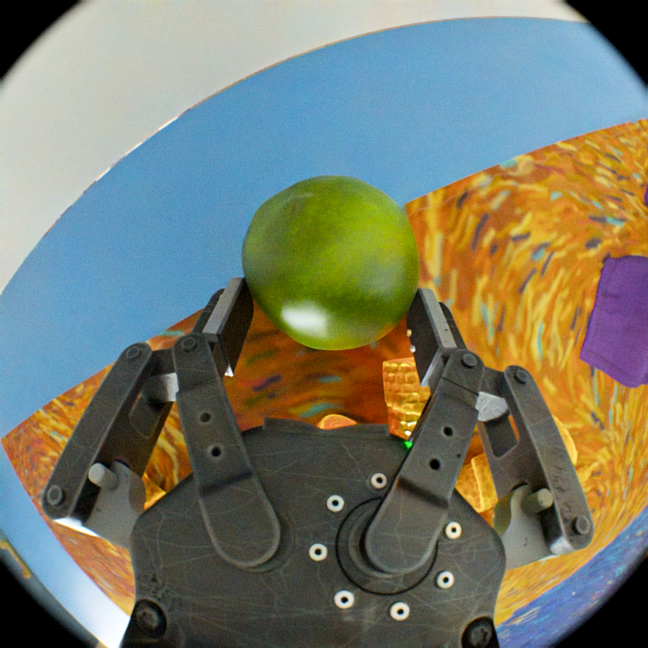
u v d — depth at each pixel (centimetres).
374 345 15.3
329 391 15.7
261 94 14.7
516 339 14.7
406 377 11.7
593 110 12.6
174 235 15.8
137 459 6.6
